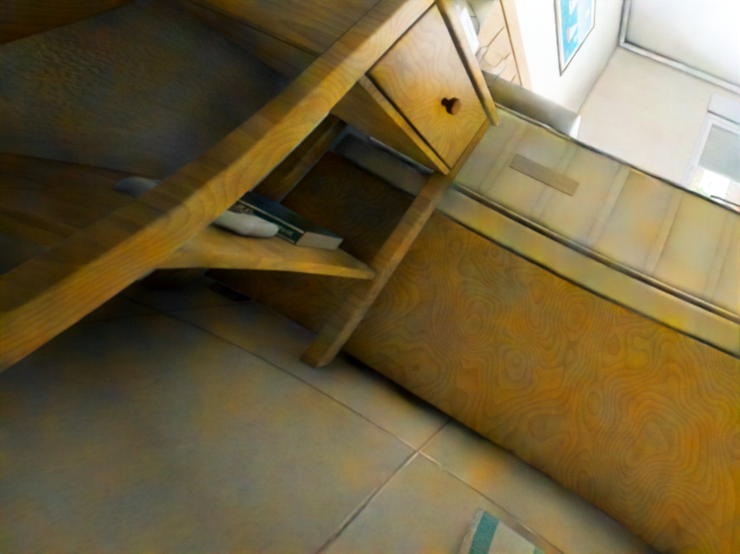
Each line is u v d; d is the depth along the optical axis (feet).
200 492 1.068
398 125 1.642
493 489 1.523
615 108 10.094
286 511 1.089
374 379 1.888
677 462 1.796
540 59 5.968
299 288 2.055
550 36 5.952
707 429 1.872
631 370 1.989
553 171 2.606
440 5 1.547
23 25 1.271
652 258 2.370
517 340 2.023
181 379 1.384
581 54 8.029
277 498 1.110
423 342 1.974
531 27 5.149
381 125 1.860
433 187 2.216
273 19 1.283
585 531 1.583
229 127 1.942
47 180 1.252
